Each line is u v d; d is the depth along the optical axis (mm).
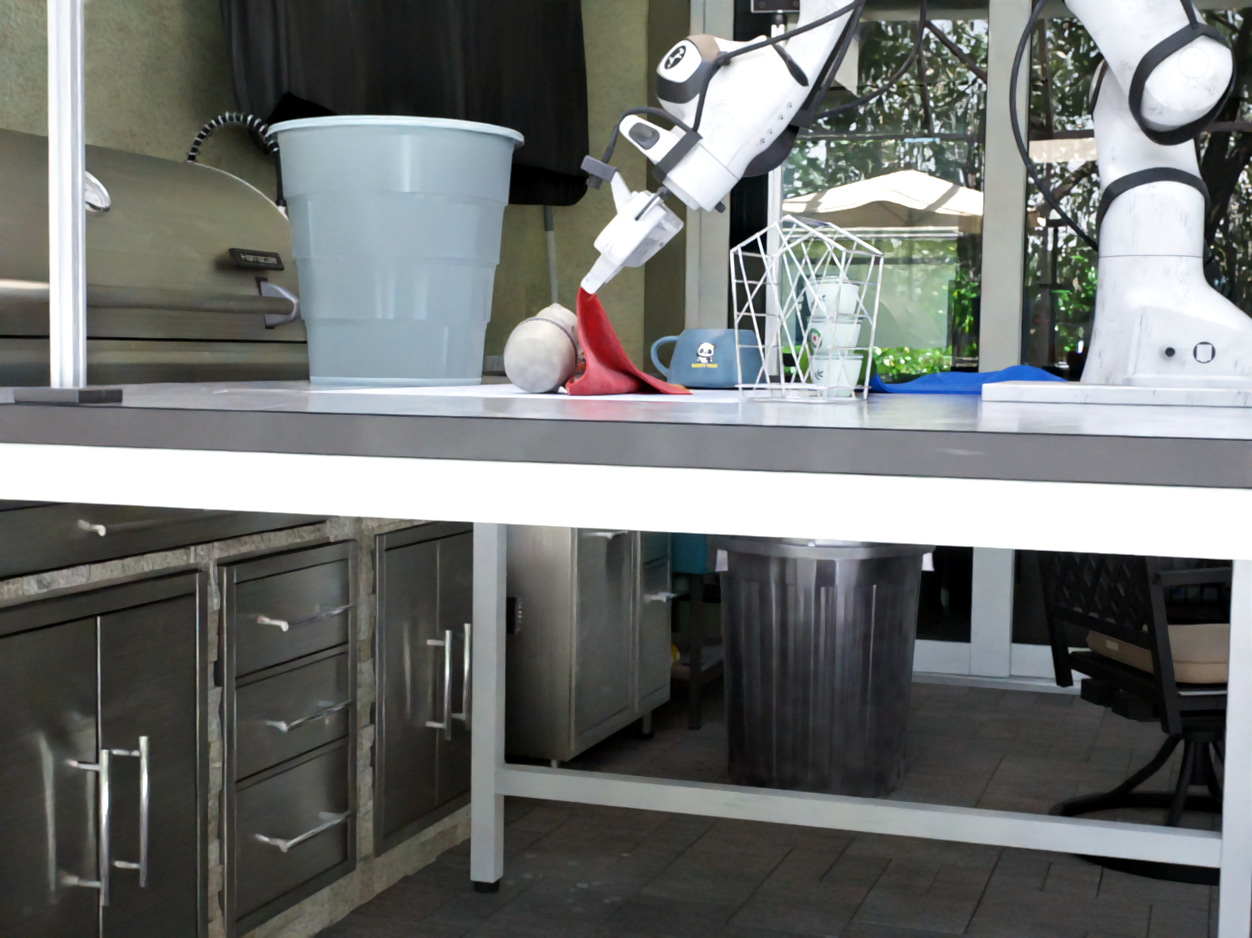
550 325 1798
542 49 4776
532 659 3573
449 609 3173
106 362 2115
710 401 1637
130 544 2206
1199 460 1051
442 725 3087
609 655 3764
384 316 2050
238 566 2486
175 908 2369
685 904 2929
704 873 3107
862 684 3588
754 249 10573
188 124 3580
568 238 5255
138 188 2402
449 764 3199
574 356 1804
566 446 1179
